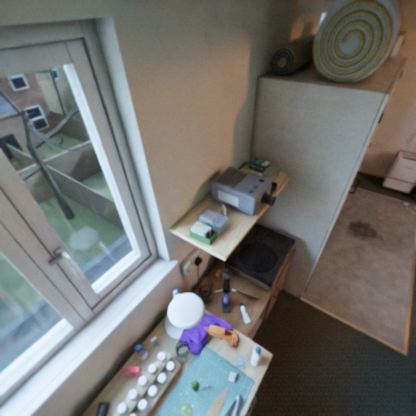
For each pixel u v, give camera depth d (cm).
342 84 114.7
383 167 350.5
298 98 124.4
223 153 131.0
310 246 176.2
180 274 141.8
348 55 108.6
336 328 198.7
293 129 134.9
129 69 68.6
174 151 97.4
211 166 125.6
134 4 63.1
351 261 247.6
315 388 168.9
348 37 105.6
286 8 129.4
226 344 122.4
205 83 97.7
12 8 45.0
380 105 107.9
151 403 102.5
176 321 96.5
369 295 219.2
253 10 106.1
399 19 103.3
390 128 319.7
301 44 129.5
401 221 288.5
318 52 114.2
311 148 135.1
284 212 172.2
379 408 159.8
